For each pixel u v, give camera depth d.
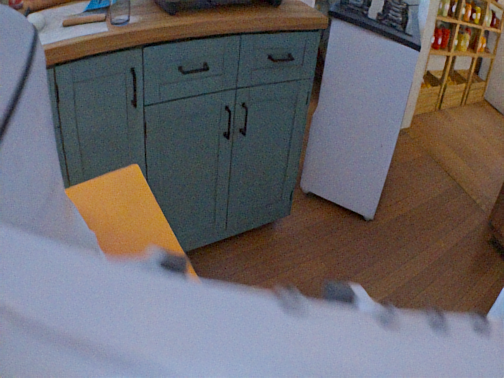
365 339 0.071
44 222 0.201
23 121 0.166
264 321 0.073
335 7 1.597
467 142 2.898
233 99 1.320
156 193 1.344
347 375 0.058
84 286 0.069
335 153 1.865
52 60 0.899
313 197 2.079
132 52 1.042
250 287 1.598
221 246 1.743
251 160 1.518
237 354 0.060
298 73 1.412
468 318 0.087
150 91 1.138
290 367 0.058
